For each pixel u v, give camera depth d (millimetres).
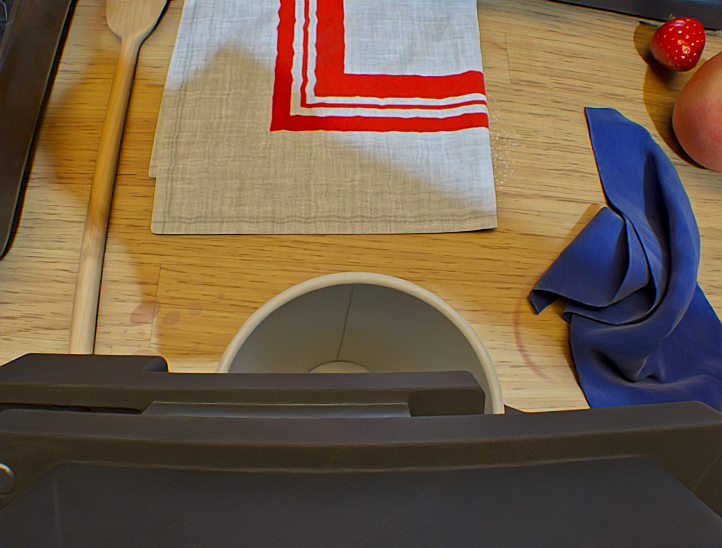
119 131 253
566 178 275
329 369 229
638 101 297
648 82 302
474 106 270
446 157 266
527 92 290
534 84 292
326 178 257
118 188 252
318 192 256
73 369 78
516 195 269
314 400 71
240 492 50
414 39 288
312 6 290
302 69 275
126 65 261
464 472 54
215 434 56
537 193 271
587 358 233
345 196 257
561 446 54
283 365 167
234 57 275
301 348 170
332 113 269
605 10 317
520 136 280
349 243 254
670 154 287
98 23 281
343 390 71
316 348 185
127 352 230
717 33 322
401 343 157
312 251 251
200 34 278
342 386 72
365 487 51
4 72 215
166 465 55
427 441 54
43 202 247
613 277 246
